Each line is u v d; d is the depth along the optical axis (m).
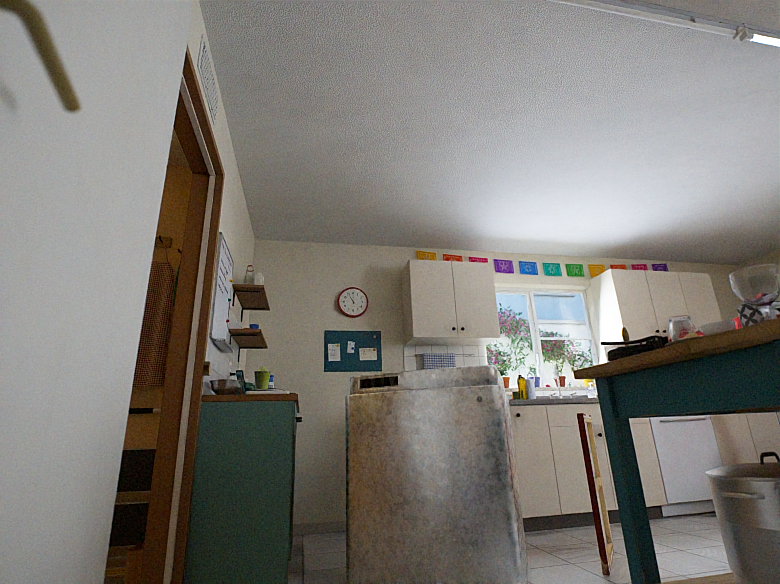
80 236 0.624
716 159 2.899
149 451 2.179
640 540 1.371
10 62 0.406
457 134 2.572
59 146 0.529
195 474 1.882
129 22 0.763
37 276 0.501
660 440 3.307
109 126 0.709
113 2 0.671
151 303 2.404
